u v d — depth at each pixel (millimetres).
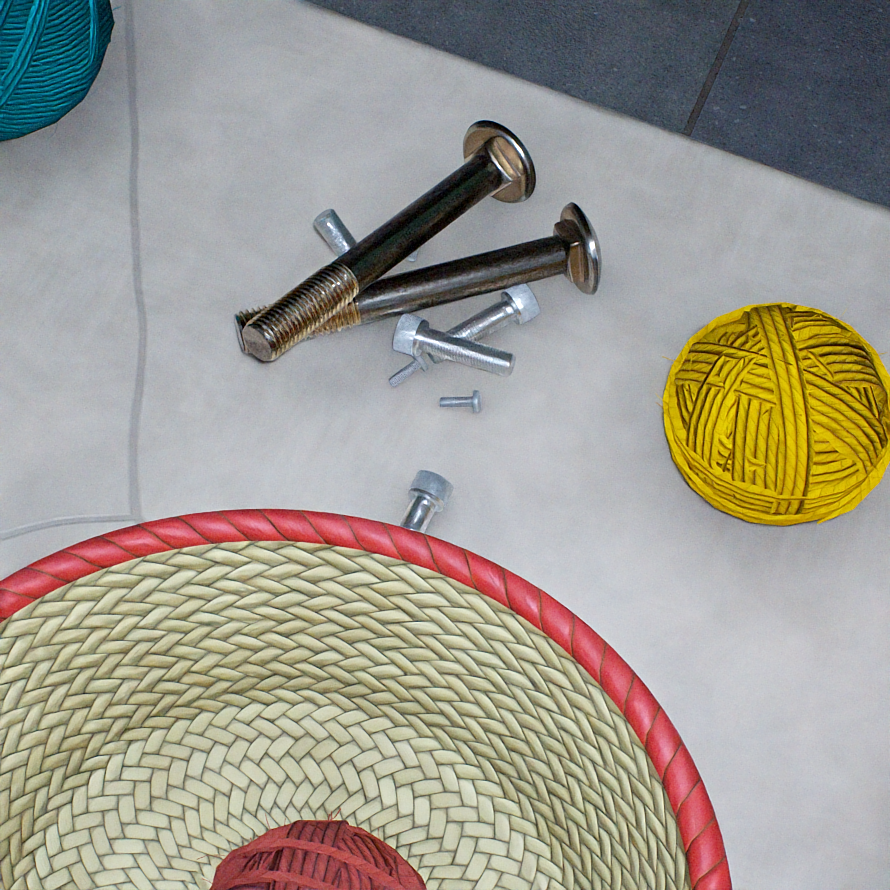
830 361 682
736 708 700
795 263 787
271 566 593
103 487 739
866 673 707
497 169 772
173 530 569
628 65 1394
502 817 669
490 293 779
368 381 760
